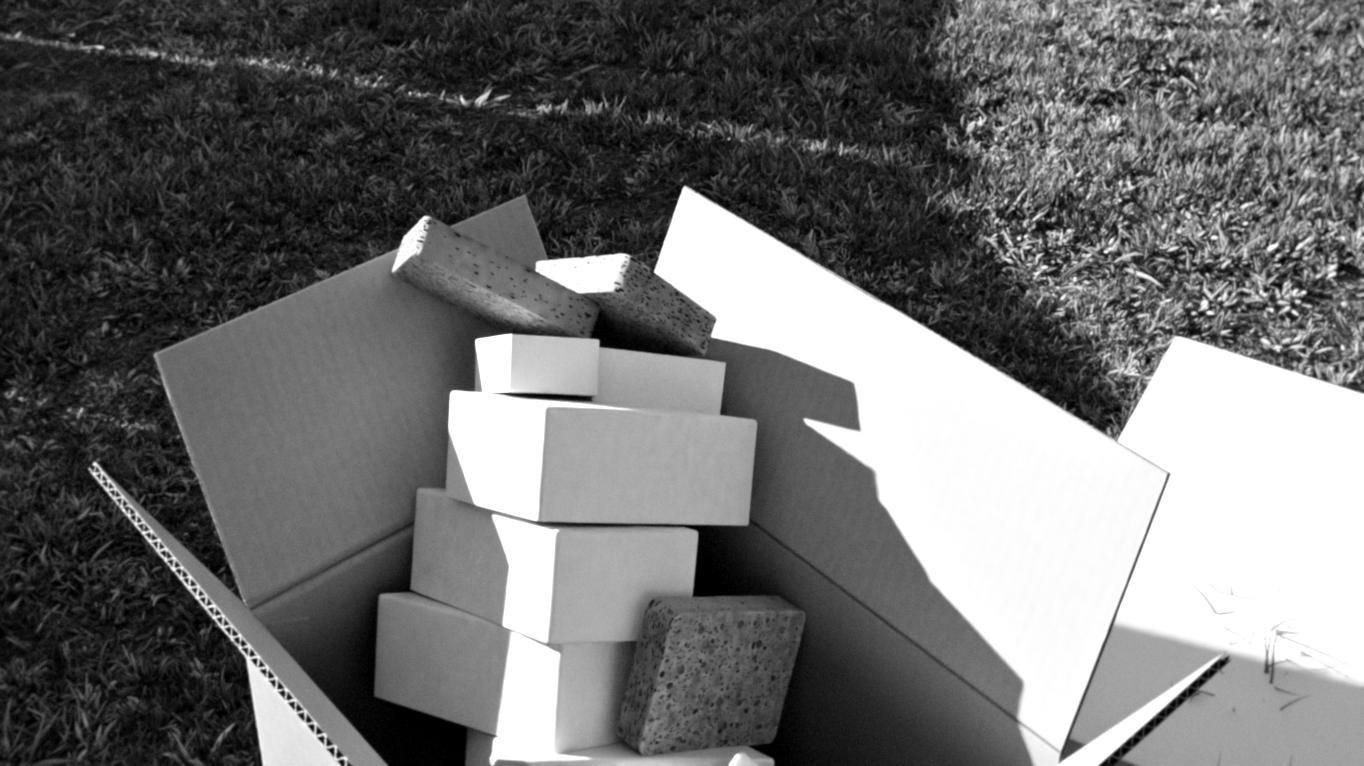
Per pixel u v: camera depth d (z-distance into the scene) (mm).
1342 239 1716
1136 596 1253
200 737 1153
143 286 1640
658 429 910
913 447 902
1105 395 1499
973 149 1859
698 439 928
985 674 860
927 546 890
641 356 949
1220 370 1493
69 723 1177
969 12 2153
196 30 2138
